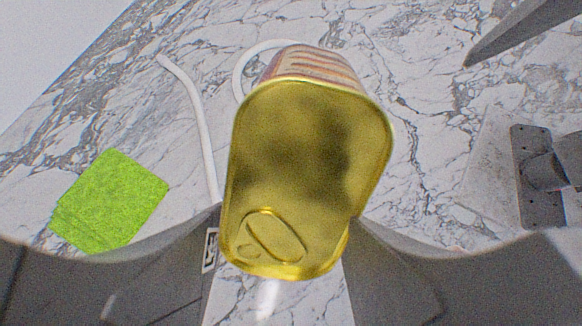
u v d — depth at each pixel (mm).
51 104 529
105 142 505
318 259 130
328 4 623
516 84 561
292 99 88
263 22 603
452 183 490
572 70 575
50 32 499
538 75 570
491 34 102
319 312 420
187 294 91
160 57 541
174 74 545
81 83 545
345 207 112
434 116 534
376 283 88
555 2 92
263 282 432
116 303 53
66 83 544
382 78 561
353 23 607
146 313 65
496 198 471
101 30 582
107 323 52
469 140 519
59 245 445
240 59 550
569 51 591
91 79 548
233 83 533
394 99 545
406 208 474
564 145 378
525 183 467
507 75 568
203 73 557
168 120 522
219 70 560
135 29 591
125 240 441
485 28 608
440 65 574
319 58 123
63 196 455
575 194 475
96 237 439
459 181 492
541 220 450
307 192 108
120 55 568
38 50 496
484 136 509
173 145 505
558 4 94
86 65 559
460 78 564
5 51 454
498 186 478
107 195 457
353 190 107
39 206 465
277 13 612
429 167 500
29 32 471
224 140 510
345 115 90
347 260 121
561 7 97
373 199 479
